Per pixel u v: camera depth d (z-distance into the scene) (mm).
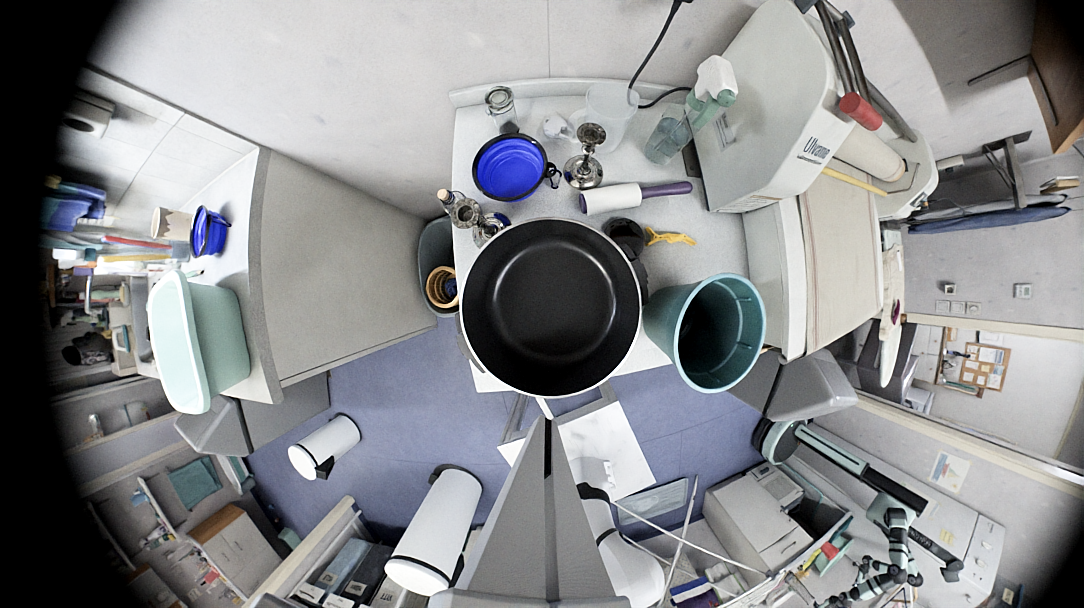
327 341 364
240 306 174
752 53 185
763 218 359
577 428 538
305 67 118
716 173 346
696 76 316
